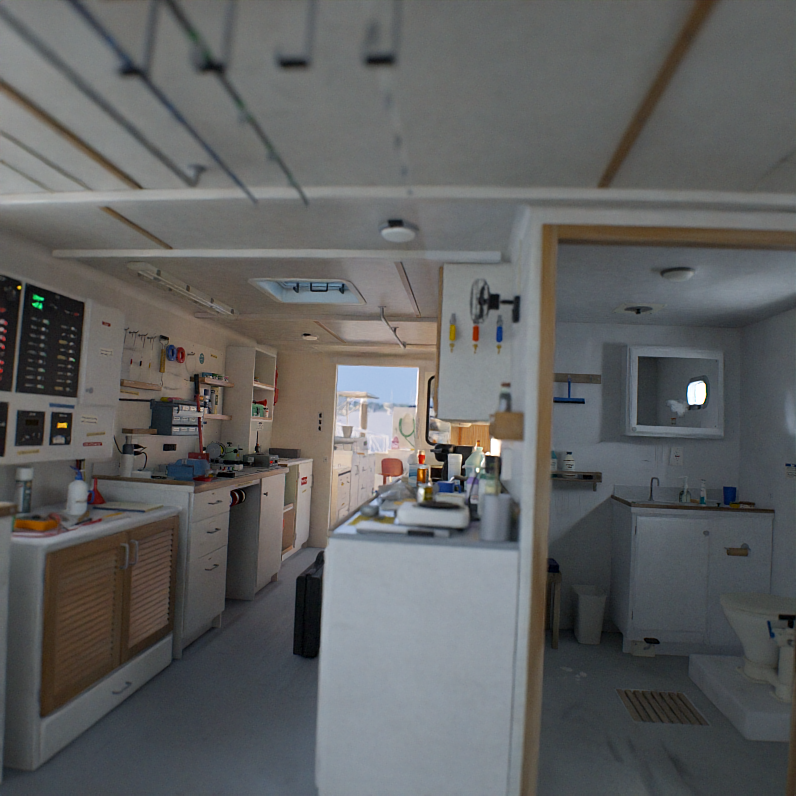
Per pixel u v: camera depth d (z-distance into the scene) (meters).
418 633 1.753
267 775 1.929
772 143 1.350
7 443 2.194
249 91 1.258
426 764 1.723
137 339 3.346
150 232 2.267
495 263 2.455
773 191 1.614
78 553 2.050
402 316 3.795
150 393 3.514
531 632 1.703
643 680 2.842
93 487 2.777
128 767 1.911
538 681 1.691
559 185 1.676
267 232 2.222
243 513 3.944
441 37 1.053
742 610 2.558
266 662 2.887
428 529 1.826
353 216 2.014
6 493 2.392
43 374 2.373
